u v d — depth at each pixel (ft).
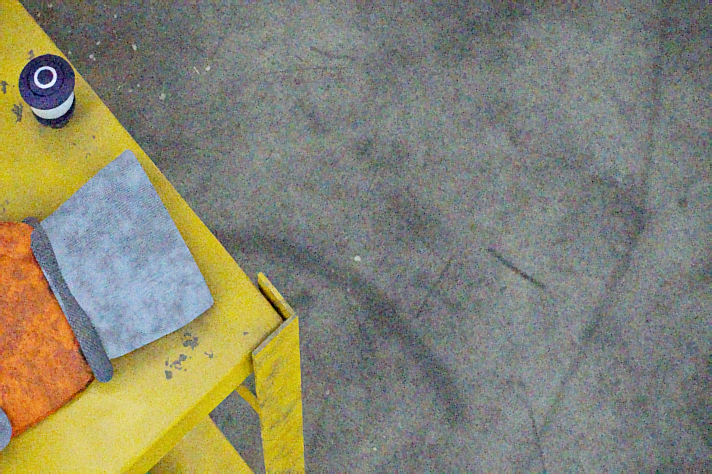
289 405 3.060
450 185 6.386
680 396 5.978
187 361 2.709
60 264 2.698
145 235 2.720
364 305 6.139
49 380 2.632
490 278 6.197
